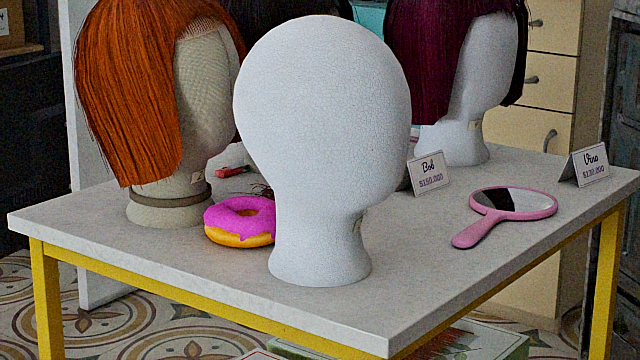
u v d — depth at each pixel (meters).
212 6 1.226
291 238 1.109
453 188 1.423
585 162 1.442
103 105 1.201
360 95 1.021
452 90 1.469
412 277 1.129
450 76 1.439
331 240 1.101
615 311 2.322
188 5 1.192
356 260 1.120
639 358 2.210
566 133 2.491
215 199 1.373
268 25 1.366
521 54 1.509
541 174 1.487
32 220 1.292
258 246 1.204
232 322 2.756
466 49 1.436
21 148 3.037
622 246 2.263
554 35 2.448
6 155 2.984
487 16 1.430
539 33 2.470
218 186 1.425
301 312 1.046
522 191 1.380
